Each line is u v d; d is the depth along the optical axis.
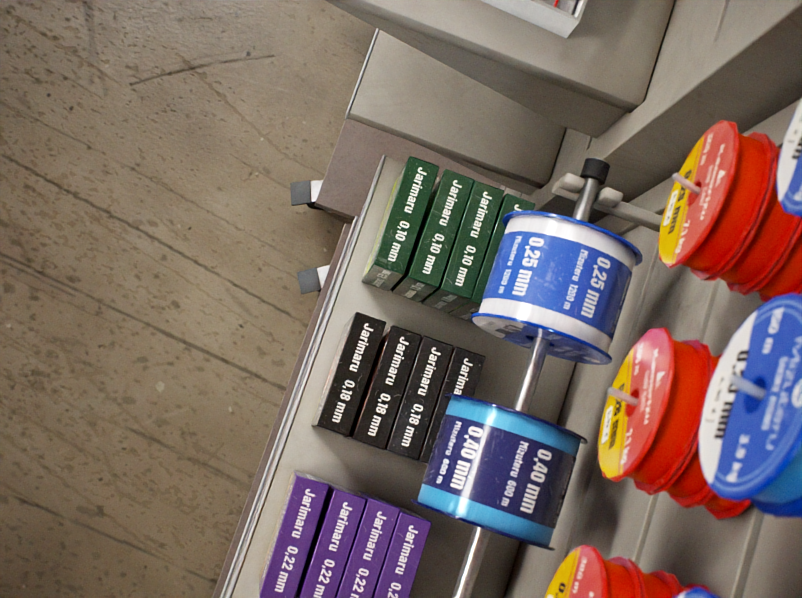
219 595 1.359
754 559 0.521
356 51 1.615
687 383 0.526
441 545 0.923
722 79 0.687
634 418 0.548
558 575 0.573
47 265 1.511
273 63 1.595
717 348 0.658
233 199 1.560
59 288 1.509
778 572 0.495
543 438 0.664
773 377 0.409
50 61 1.550
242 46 1.592
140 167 1.548
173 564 1.481
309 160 1.583
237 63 1.588
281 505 0.909
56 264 1.513
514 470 0.657
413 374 0.832
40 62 1.548
